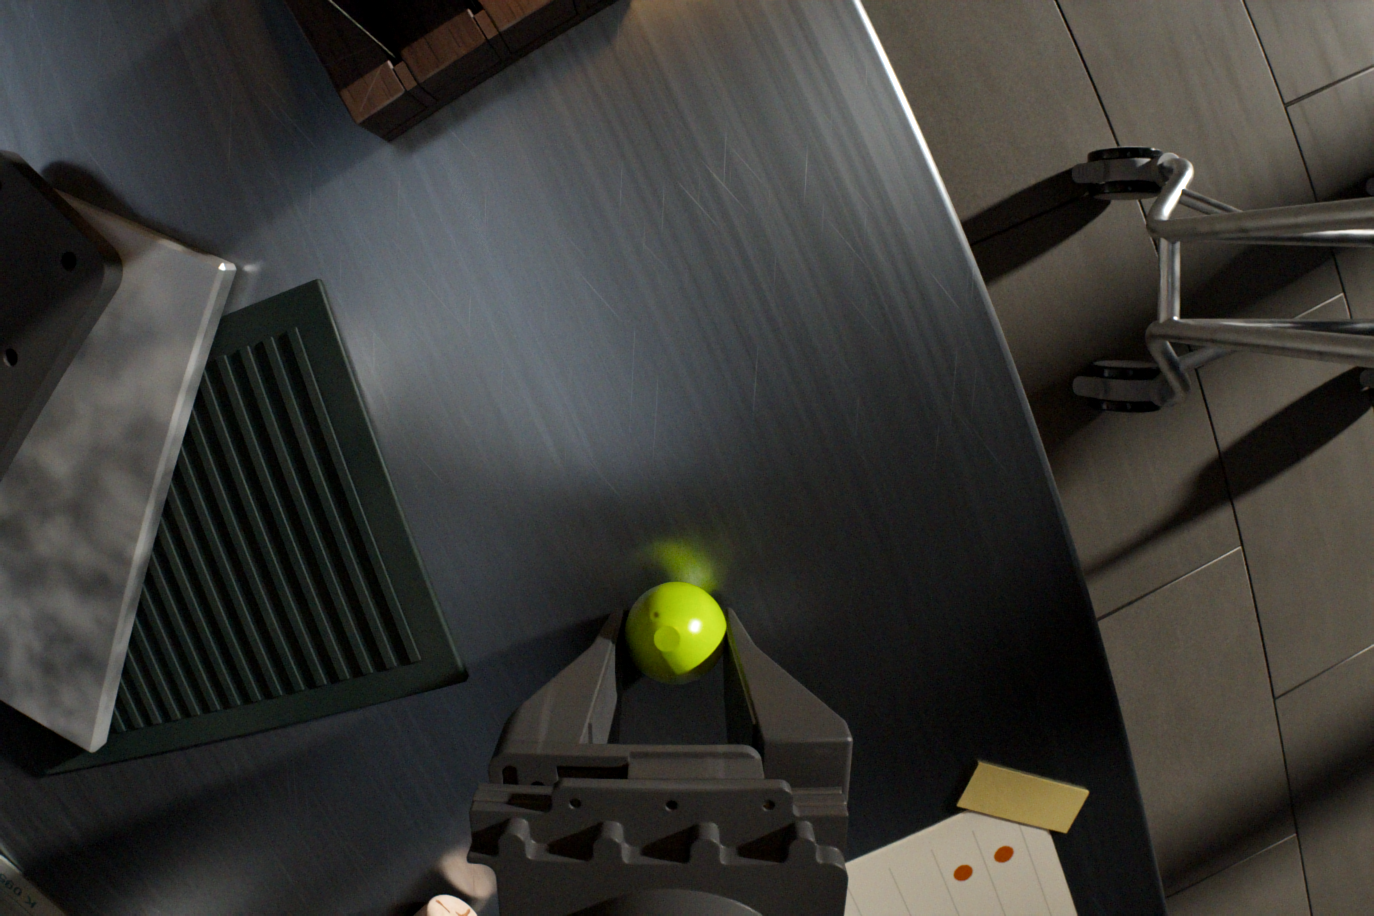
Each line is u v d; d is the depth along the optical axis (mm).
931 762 266
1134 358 1110
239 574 273
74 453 260
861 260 245
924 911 274
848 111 239
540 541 266
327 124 252
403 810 284
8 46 256
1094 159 1021
